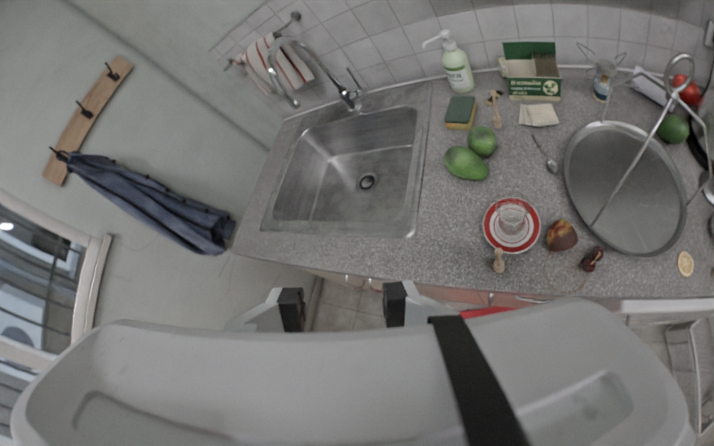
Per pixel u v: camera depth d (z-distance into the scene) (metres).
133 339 0.060
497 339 0.062
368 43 0.610
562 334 0.057
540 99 0.472
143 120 0.745
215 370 0.055
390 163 0.864
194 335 0.068
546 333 0.059
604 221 0.330
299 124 0.944
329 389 0.052
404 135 0.813
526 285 0.384
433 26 0.509
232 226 1.062
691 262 0.189
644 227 0.275
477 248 0.456
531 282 0.381
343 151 0.984
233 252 0.866
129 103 0.674
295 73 0.685
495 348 0.059
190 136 0.946
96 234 0.624
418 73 0.678
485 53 0.537
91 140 0.566
